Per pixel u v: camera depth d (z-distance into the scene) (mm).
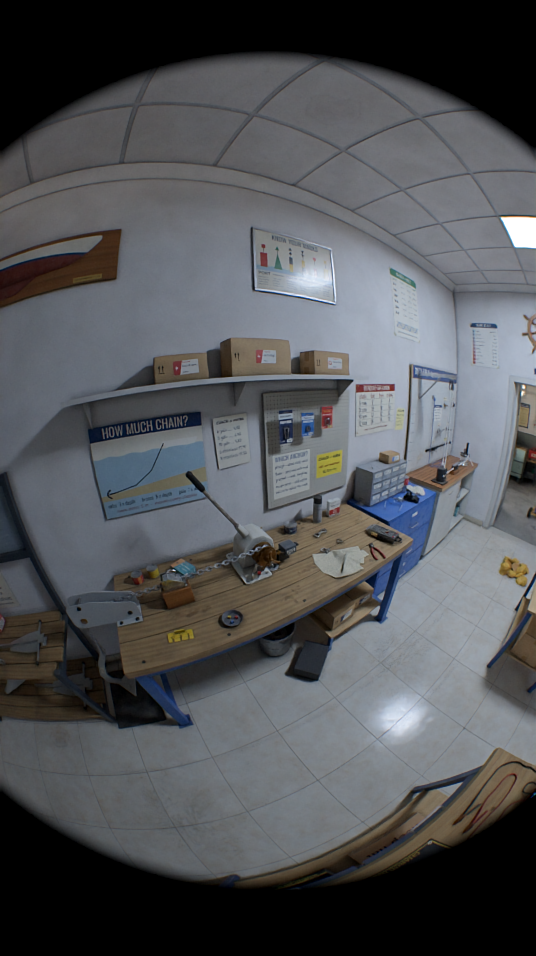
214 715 1168
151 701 1194
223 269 1184
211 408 1412
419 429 2509
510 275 1423
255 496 1721
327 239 1410
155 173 699
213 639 981
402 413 2323
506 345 2064
